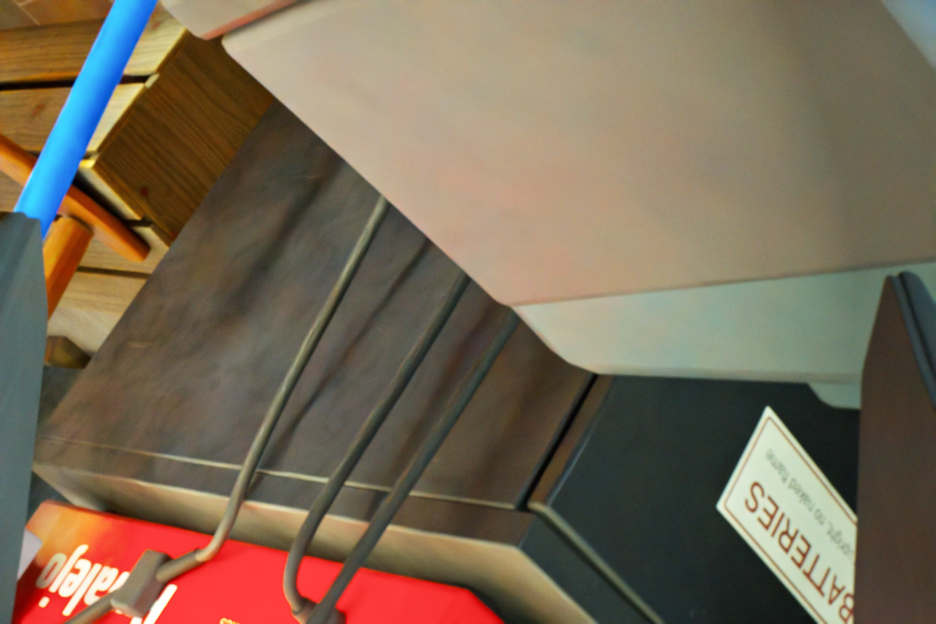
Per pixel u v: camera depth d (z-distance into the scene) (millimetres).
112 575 988
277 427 926
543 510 727
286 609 842
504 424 781
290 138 1170
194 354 1056
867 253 256
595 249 308
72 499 1145
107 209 1922
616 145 275
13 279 137
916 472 123
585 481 736
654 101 258
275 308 1020
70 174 988
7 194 2071
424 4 273
